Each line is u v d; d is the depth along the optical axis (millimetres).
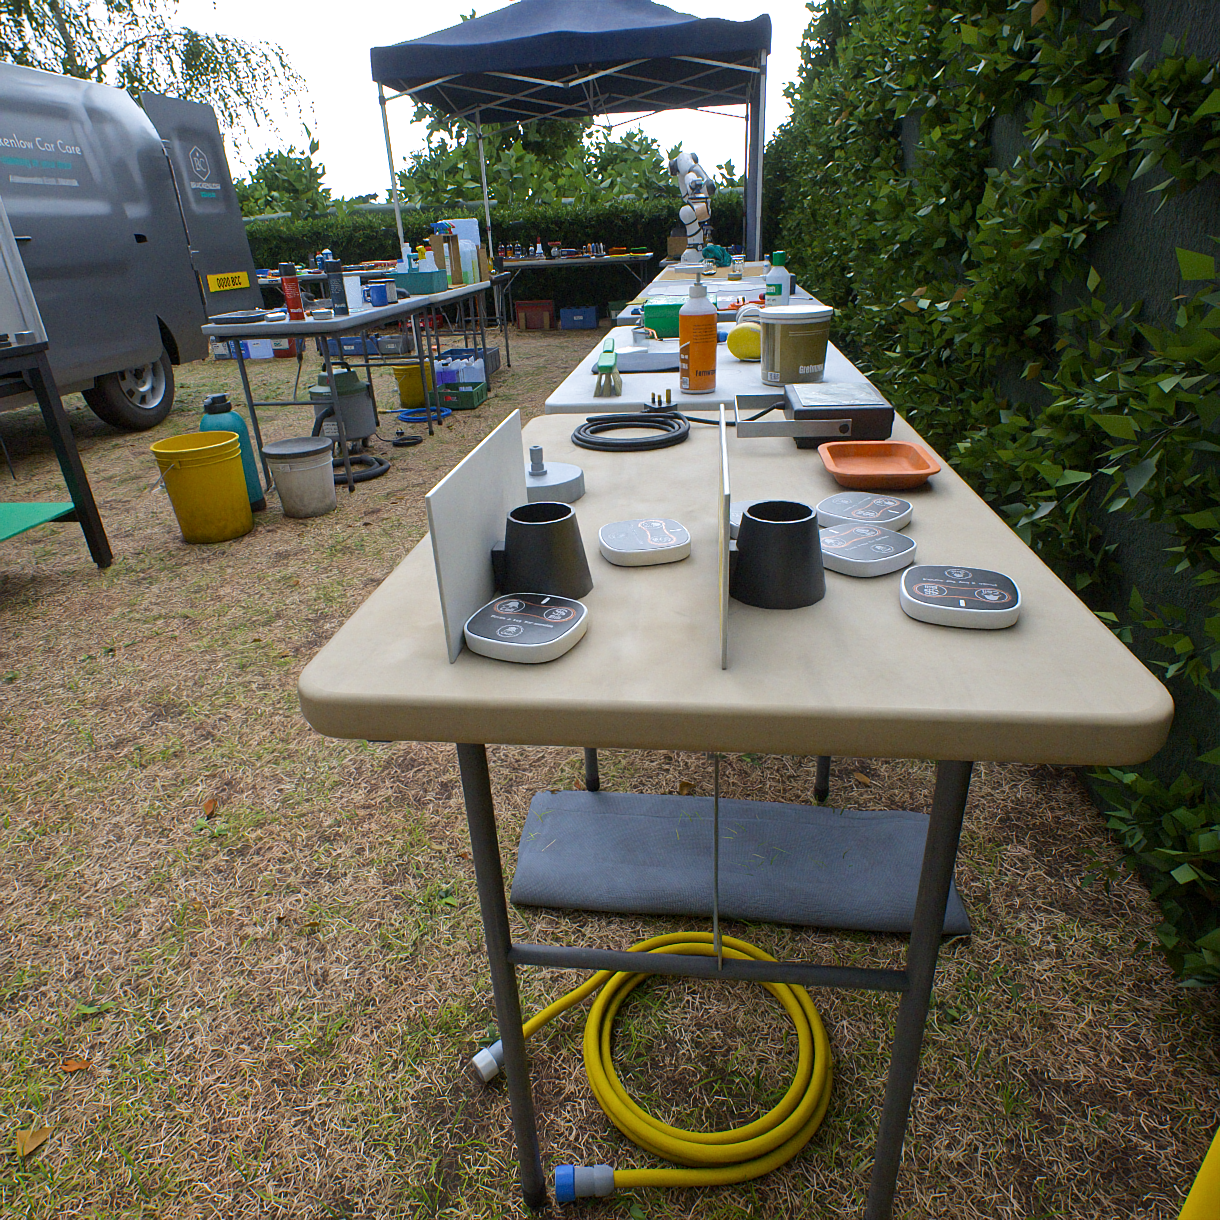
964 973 1182
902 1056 743
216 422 3216
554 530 656
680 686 545
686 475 1001
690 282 4263
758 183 6196
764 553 637
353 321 3370
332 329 3233
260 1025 1162
